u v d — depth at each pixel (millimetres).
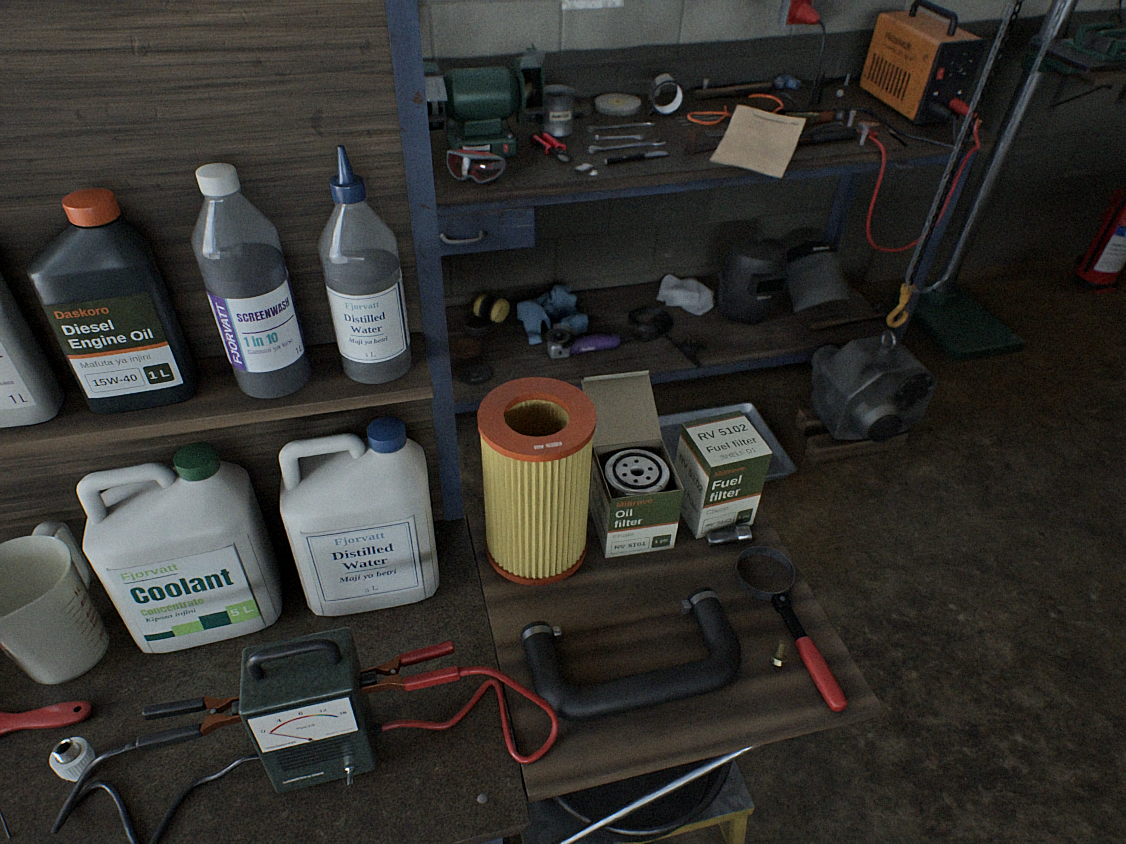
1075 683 2053
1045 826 1789
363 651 1081
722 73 2693
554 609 1137
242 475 1014
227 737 989
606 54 2553
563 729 1003
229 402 900
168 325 841
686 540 1238
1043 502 2524
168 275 884
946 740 1928
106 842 900
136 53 740
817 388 2632
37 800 933
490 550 1192
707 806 1393
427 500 1032
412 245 932
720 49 2637
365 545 1032
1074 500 2534
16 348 812
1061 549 2382
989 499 2528
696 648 1094
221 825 913
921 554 2354
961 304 3286
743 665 1076
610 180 2186
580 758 976
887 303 3375
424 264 948
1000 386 2962
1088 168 3372
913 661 2085
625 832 1357
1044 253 3637
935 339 3149
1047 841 1766
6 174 780
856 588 2255
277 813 923
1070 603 2237
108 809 926
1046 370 3041
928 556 2349
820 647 1100
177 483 954
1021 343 3093
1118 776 1879
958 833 1771
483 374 2687
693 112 2527
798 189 3074
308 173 848
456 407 2623
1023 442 2733
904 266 3476
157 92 764
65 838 903
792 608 1147
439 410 1103
